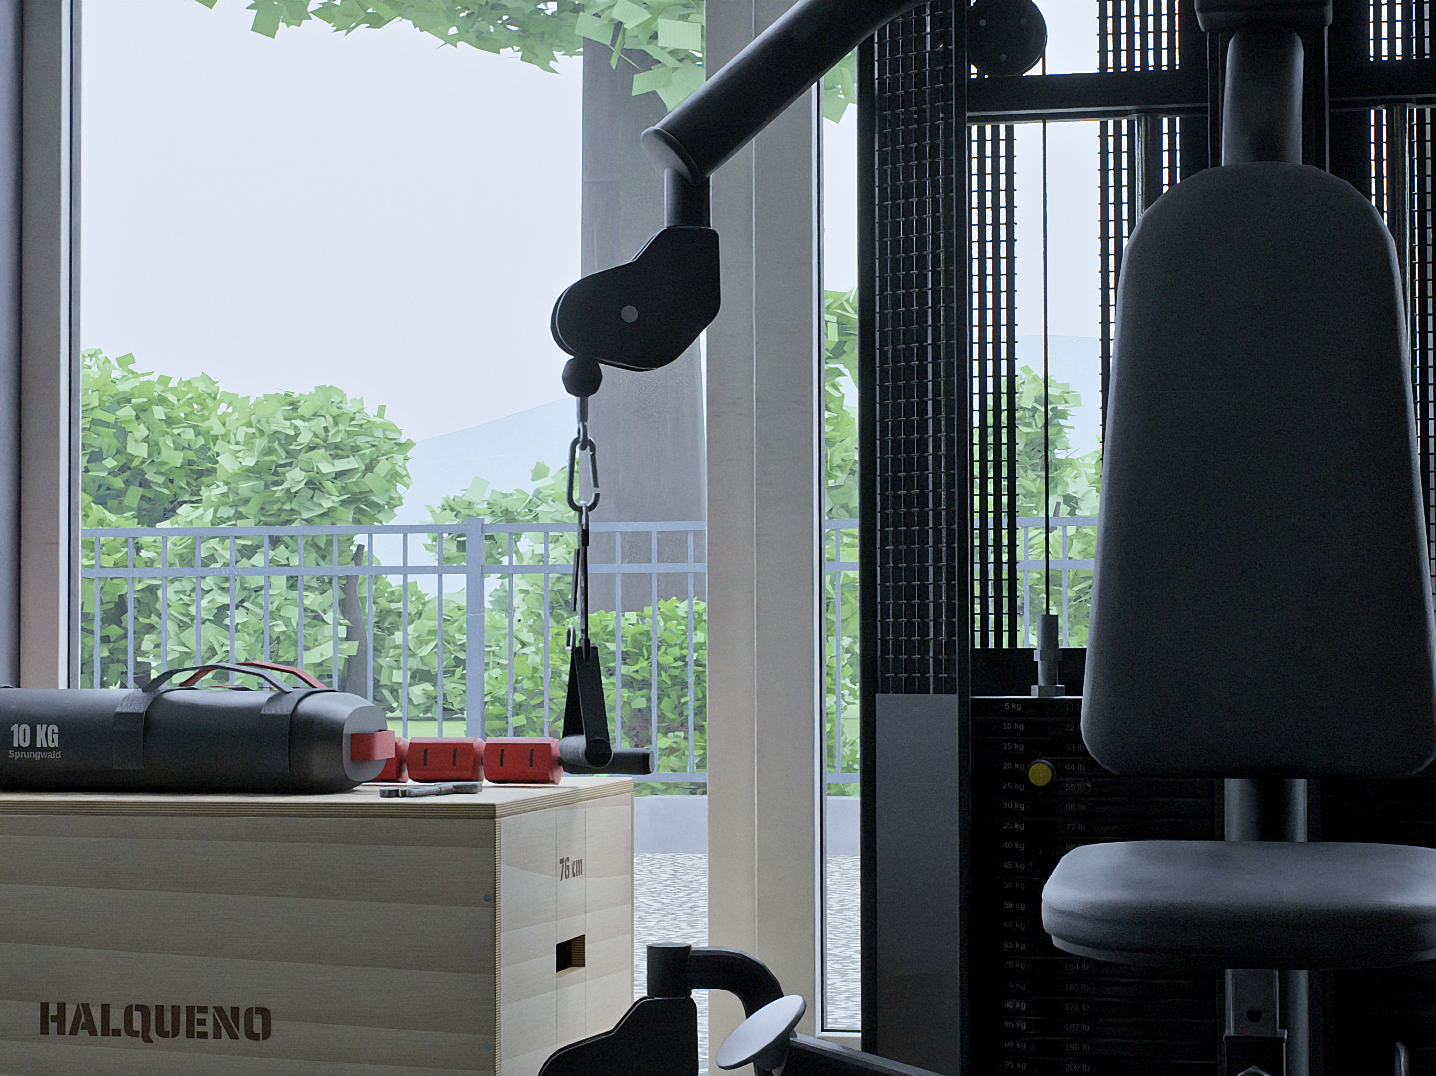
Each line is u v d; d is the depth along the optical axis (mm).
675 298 3066
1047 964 3344
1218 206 2924
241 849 3226
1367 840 3278
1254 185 2923
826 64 3130
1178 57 3532
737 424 3925
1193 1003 3309
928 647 3279
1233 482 2876
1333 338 2879
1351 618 2834
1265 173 2925
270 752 3313
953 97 3265
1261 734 2838
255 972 3218
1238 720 2842
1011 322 3566
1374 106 3368
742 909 3901
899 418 3314
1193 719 2851
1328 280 2888
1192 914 2493
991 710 3366
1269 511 2865
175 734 3341
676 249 3069
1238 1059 2644
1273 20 3189
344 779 3349
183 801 3243
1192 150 3525
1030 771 3307
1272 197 2915
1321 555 2848
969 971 3229
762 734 3883
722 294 3935
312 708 3331
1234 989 2653
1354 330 2876
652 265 3062
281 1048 3209
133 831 3253
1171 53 3537
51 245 4135
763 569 3890
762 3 3916
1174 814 3320
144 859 3249
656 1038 3149
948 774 3251
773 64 3095
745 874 3902
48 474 4125
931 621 3276
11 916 3279
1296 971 2928
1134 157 3542
